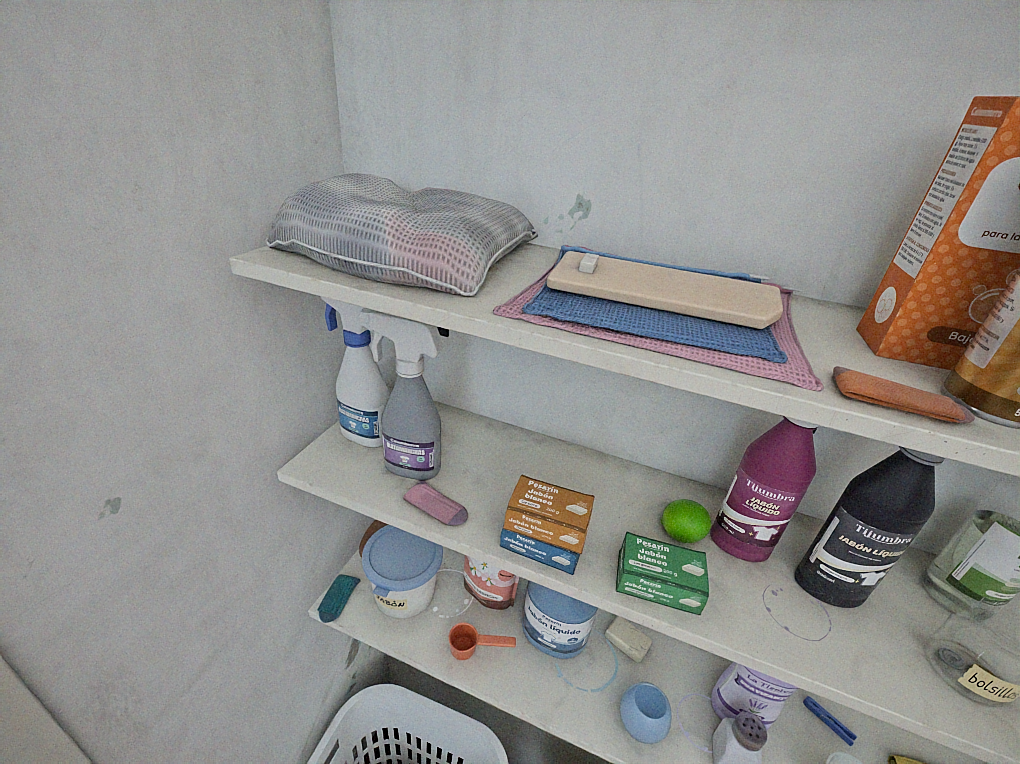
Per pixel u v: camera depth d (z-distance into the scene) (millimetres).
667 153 533
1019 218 354
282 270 487
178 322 516
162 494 552
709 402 650
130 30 408
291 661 898
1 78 343
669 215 561
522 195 613
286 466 671
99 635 524
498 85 564
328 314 649
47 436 428
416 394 605
